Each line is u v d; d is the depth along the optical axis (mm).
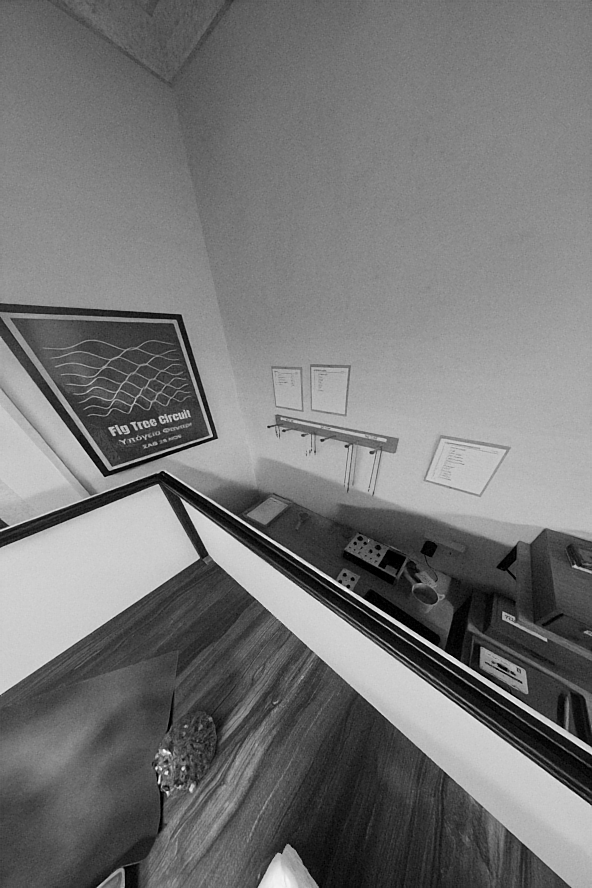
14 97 504
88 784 460
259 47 516
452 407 637
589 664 619
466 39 368
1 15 465
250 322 925
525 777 290
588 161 357
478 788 403
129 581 760
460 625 860
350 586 884
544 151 374
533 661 671
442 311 550
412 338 614
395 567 962
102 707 571
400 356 653
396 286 580
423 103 422
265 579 596
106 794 456
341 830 416
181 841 413
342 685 592
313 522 1231
